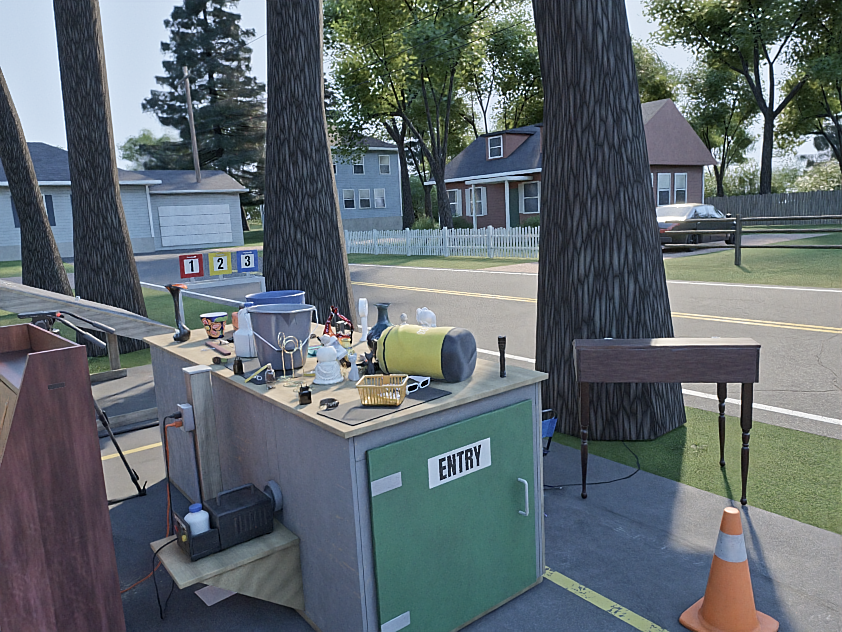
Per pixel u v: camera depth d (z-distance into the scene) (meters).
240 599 2.673
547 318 4.477
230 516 2.365
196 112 42.457
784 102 38.698
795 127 39.289
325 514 2.222
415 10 24.087
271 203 7.942
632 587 2.609
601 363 3.249
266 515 2.456
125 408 5.655
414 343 2.508
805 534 2.944
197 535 2.295
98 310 4.974
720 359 3.124
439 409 2.192
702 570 2.702
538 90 43.666
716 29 42.357
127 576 2.899
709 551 2.845
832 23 34.531
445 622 2.323
